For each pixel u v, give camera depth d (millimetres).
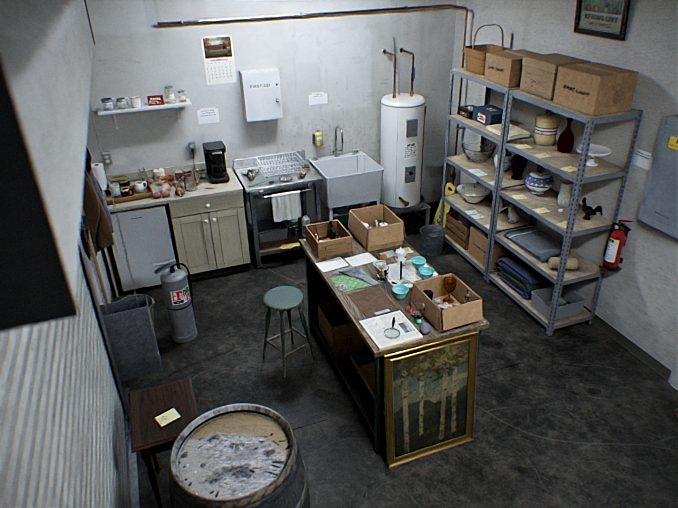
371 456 3630
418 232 6380
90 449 2482
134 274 5288
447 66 6122
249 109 5416
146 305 3902
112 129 5200
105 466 2775
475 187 5916
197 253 5398
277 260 5881
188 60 5165
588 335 4684
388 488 3417
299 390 4175
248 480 2471
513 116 5313
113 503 2774
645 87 3894
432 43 5940
